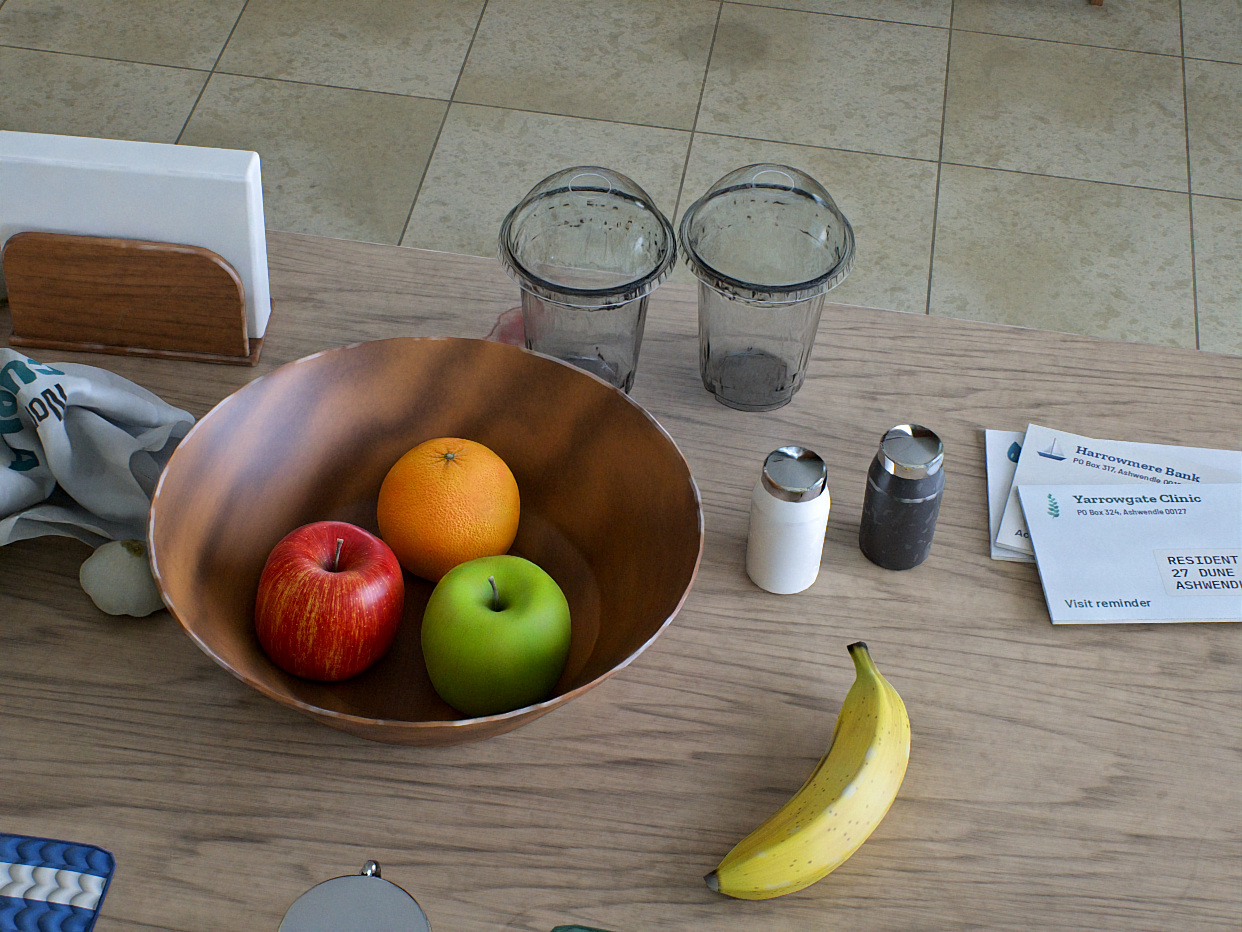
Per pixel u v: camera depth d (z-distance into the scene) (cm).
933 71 300.0
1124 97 297.7
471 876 111.8
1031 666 123.5
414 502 120.8
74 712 118.1
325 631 115.4
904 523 125.5
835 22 307.4
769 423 136.6
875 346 142.2
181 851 112.1
